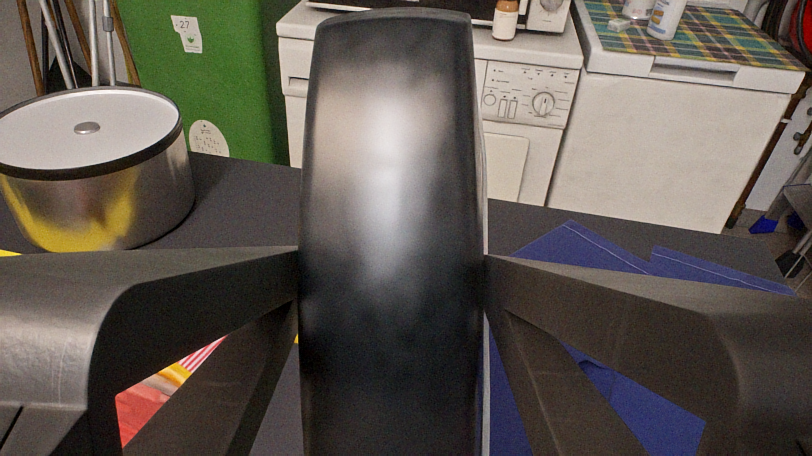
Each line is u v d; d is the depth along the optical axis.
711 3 1.368
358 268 0.093
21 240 0.554
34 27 2.031
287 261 0.097
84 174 0.481
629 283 0.071
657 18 1.091
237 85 1.580
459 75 0.094
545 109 1.069
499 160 1.143
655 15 1.097
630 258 0.584
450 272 0.092
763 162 1.889
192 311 0.060
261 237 0.580
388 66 0.095
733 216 2.035
